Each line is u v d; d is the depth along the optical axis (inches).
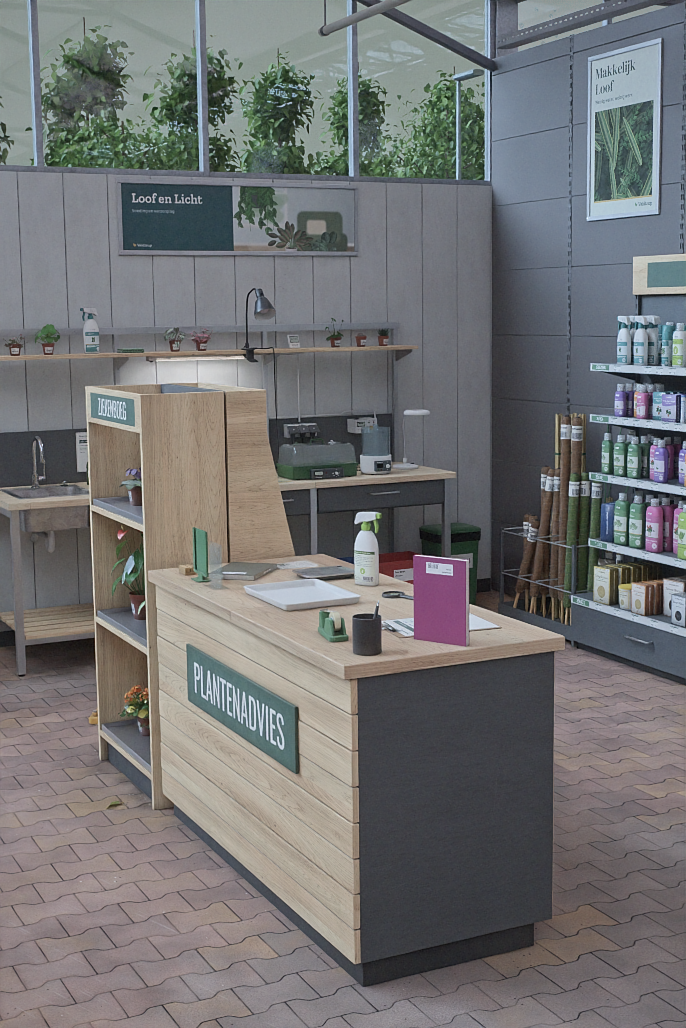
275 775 169.19
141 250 318.29
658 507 285.65
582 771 226.12
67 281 312.18
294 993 153.99
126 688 235.27
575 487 311.09
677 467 289.20
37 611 312.93
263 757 172.38
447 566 155.63
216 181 323.70
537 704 159.87
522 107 341.39
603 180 314.98
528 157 340.70
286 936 168.01
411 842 154.71
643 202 303.22
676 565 278.89
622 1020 147.25
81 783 223.52
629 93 304.73
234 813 182.42
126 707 227.38
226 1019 148.54
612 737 243.70
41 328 310.82
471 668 155.41
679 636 273.35
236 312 330.32
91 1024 147.86
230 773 182.88
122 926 171.34
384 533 354.40
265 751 170.30
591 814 206.96
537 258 340.37
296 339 331.24
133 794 218.12
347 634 162.15
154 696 208.87
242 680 175.32
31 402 311.80
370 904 153.36
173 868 188.96
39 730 252.18
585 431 323.20
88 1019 148.92
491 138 357.43
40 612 311.84
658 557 283.72
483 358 360.93
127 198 315.46
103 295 316.00
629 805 210.48
